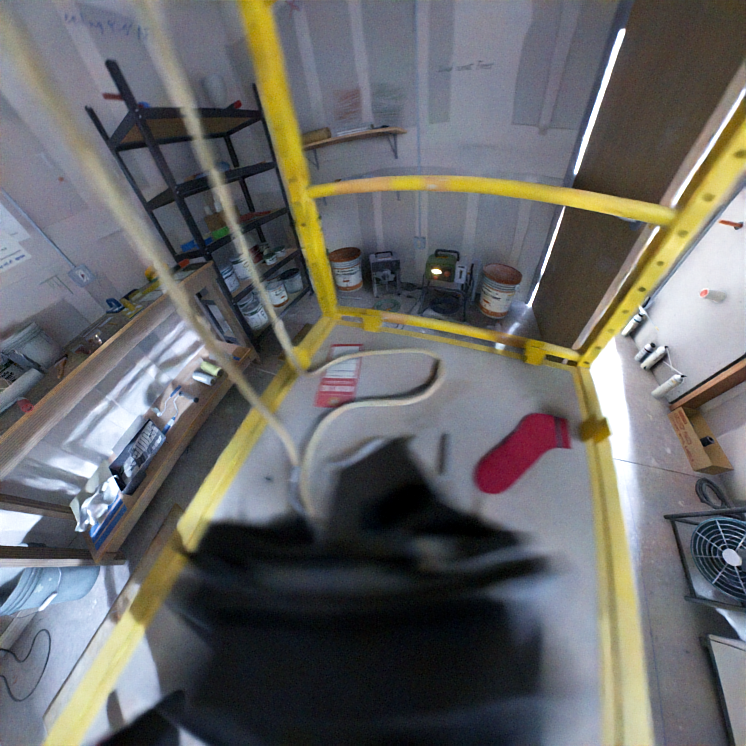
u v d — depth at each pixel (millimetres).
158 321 854
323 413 436
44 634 494
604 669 127
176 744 110
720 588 358
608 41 480
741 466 553
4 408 420
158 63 668
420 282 2141
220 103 916
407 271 2102
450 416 399
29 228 527
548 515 258
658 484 720
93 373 622
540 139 913
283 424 428
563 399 380
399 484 125
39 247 577
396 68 879
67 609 580
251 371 1636
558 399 382
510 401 399
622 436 926
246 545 58
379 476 153
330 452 382
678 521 590
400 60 841
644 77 407
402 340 543
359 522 105
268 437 412
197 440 1274
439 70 829
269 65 211
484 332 498
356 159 1425
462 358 485
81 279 746
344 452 379
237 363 1433
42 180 512
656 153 431
